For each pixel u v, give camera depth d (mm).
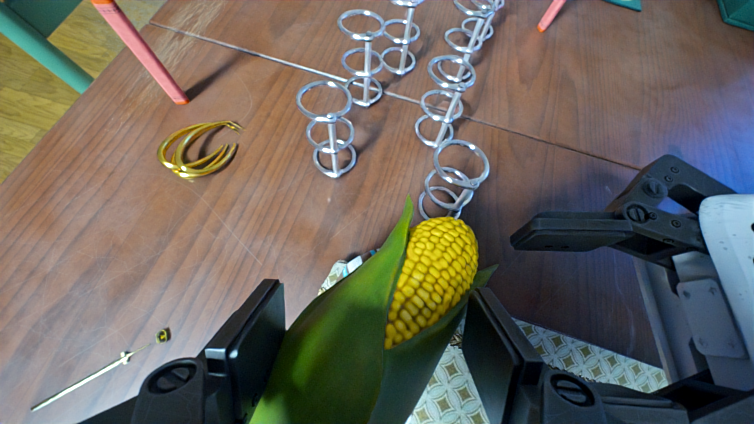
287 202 220
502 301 211
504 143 265
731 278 105
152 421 54
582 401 65
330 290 124
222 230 206
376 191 232
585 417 60
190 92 245
